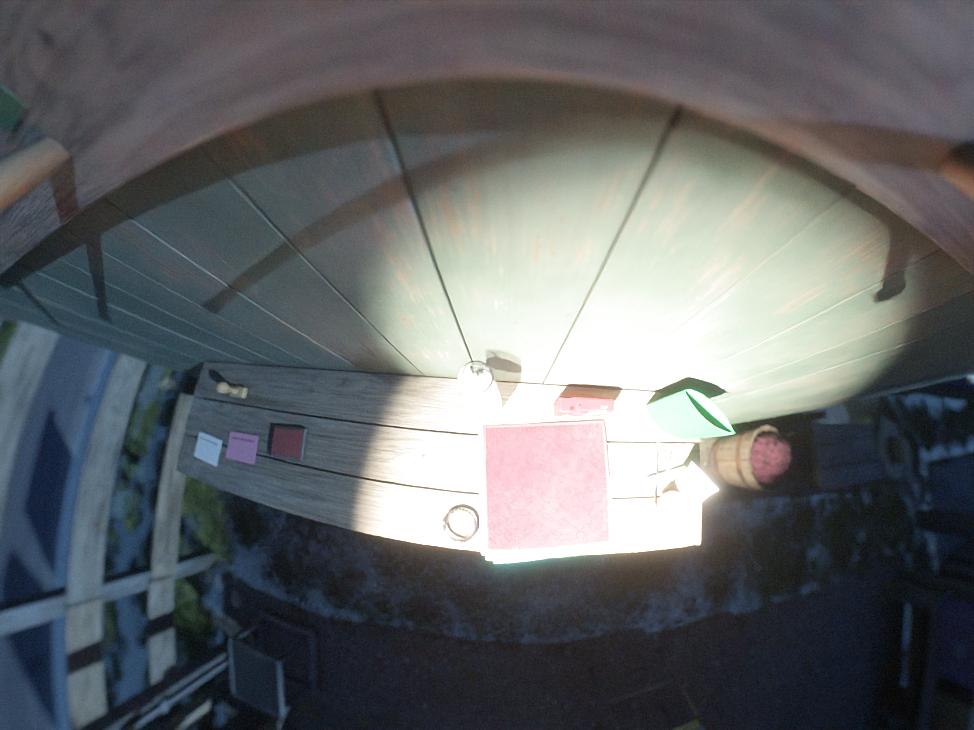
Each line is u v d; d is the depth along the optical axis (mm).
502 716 877
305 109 76
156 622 577
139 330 325
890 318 156
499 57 56
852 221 91
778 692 806
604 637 1030
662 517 467
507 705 902
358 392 536
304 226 149
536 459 495
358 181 121
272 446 480
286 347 413
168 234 126
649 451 508
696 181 106
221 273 189
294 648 815
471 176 123
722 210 119
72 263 115
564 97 80
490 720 867
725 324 245
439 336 345
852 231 97
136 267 151
